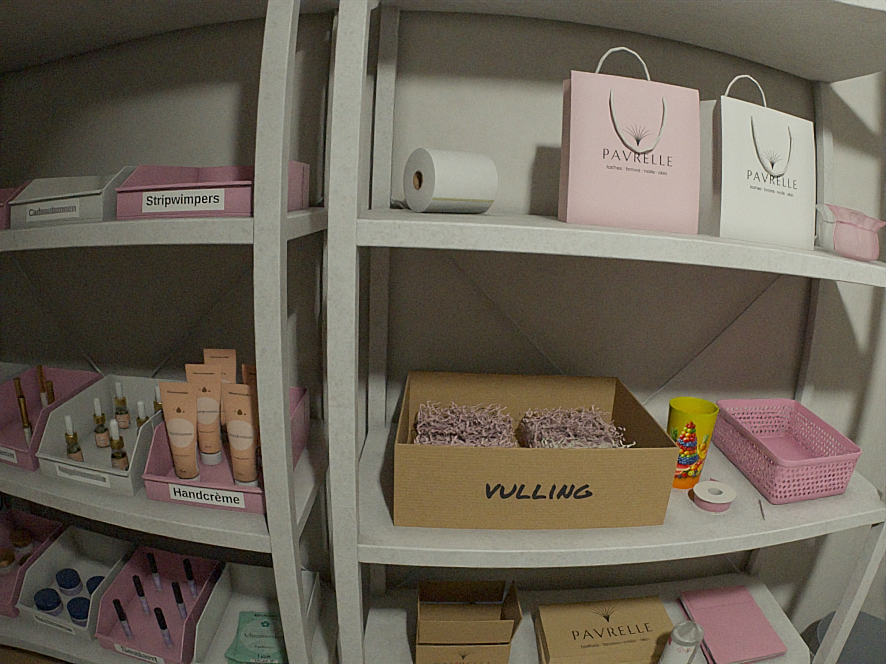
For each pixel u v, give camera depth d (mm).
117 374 1059
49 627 801
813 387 1046
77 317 1034
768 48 777
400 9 882
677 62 912
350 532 662
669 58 911
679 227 712
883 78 885
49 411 776
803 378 1008
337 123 560
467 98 940
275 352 614
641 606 975
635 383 1047
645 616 943
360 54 544
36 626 795
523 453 690
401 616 1045
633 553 669
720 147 703
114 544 1046
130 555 1020
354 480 646
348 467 642
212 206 619
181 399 732
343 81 550
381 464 886
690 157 691
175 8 760
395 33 876
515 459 691
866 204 954
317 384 1055
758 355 1032
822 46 670
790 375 1041
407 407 926
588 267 1001
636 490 700
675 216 709
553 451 689
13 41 715
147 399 962
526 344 1033
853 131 919
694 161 692
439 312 1022
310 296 1019
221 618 963
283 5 530
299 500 762
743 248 583
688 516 731
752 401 973
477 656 876
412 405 992
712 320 1018
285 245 611
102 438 829
